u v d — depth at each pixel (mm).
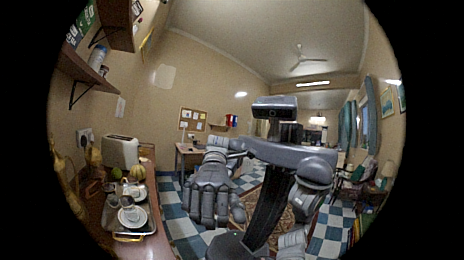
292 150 298
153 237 117
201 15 1335
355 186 571
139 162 502
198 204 113
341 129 3848
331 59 1511
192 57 2025
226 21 1479
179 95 1917
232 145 520
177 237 514
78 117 145
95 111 306
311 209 139
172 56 1748
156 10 611
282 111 329
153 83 1578
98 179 161
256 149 416
